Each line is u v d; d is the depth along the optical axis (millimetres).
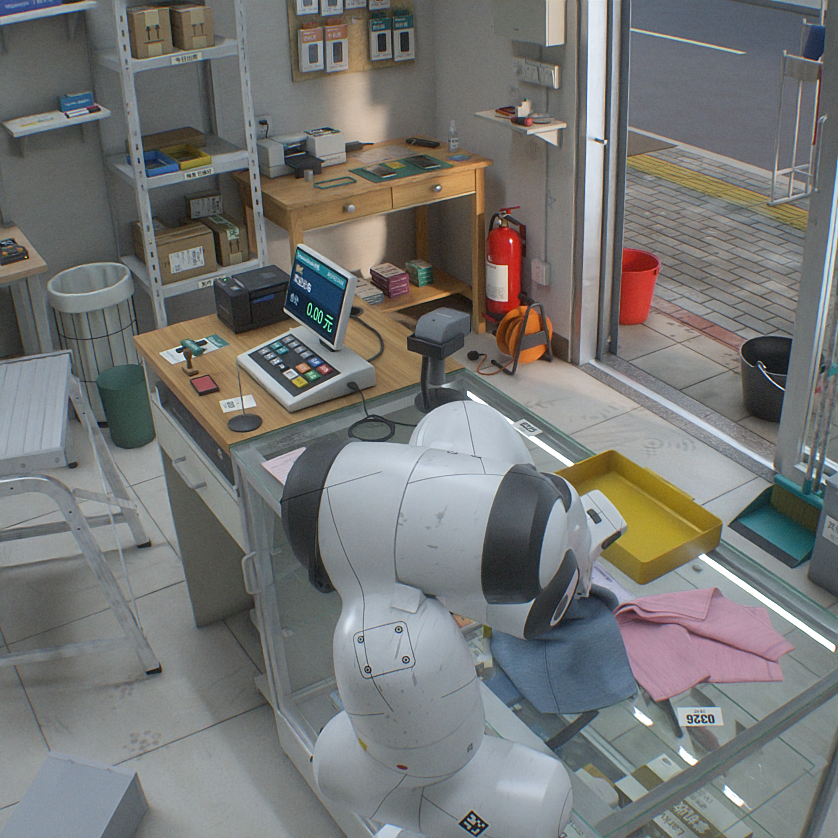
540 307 4040
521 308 4133
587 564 1221
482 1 3957
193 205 3935
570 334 4156
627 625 1480
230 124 4001
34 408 2543
